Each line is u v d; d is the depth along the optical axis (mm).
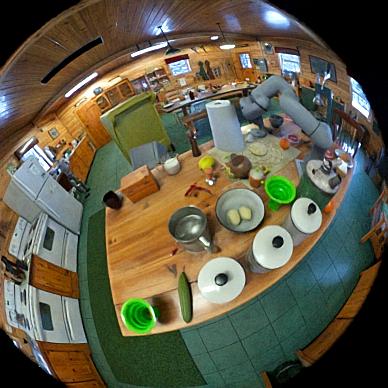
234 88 2278
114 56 1810
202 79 4370
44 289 859
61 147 3371
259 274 345
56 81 1239
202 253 469
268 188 424
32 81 565
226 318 821
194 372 461
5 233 839
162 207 670
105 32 664
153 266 498
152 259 519
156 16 642
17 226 1139
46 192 1639
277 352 320
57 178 2192
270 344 440
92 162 4348
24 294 539
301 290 651
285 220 336
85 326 1003
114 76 3330
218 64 3886
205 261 447
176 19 850
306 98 1912
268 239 269
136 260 538
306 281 673
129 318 306
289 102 265
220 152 771
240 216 476
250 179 521
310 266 733
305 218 247
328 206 292
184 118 2508
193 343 733
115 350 747
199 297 372
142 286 456
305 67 1151
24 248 1119
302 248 317
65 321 803
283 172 530
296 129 670
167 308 376
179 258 487
